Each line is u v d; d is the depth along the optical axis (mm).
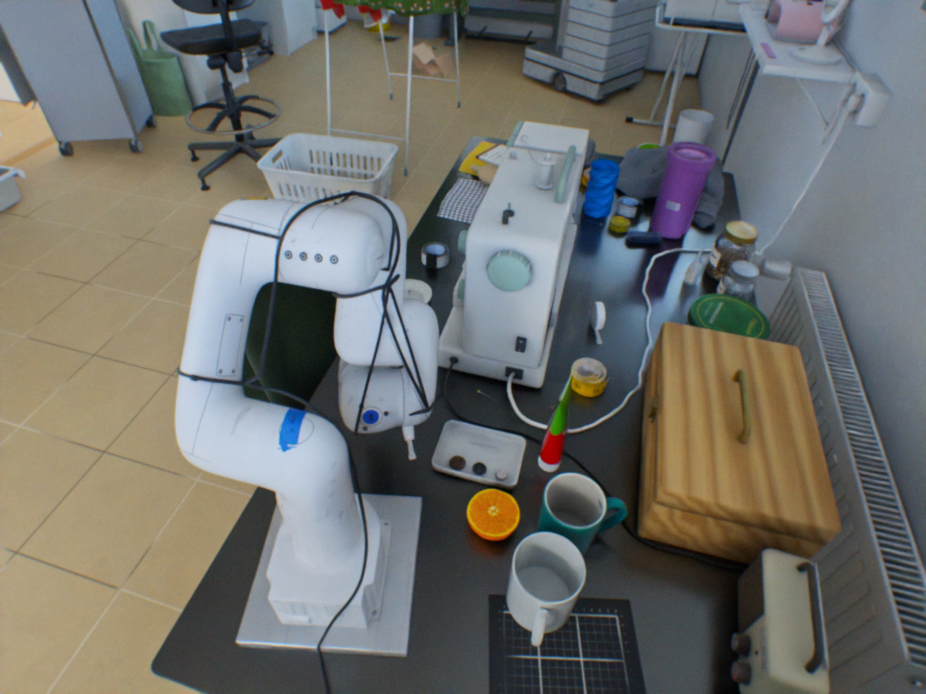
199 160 3077
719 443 722
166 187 2855
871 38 1388
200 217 2651
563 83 3851
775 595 608
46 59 2754
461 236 832
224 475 530
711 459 704
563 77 3819
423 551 739
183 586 1396
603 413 914
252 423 517
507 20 4832
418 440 869
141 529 1504
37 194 2786
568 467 838
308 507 532
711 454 709
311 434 511
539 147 974
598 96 3687
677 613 685
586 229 1313
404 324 643
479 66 4274
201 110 3585
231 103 2796
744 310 1016
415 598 694
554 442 775
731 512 666
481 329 886
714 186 1352
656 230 1296
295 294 1045
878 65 1321
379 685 623
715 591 705
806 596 606
